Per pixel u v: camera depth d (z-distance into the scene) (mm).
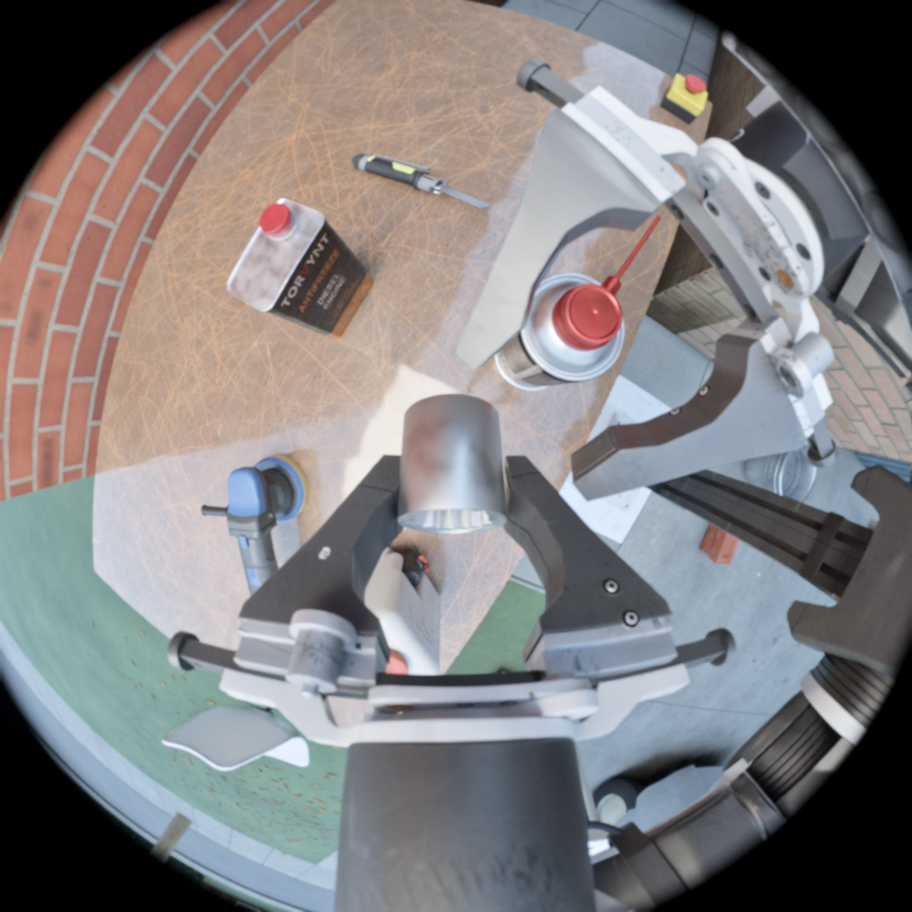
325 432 484
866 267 115
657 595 87
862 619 104
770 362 74
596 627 81
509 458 141
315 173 421
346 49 369
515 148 403
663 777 1570
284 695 69
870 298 119
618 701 69
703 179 59
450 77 380
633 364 1180
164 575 549
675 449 94
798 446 78
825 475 1186
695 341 1093
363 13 345
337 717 578
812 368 62
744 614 1324
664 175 67
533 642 87
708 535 1241
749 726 1481
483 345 101
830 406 759
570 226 80
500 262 90
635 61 343
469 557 502
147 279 457
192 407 489
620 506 776
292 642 77
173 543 533
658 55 876
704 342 1060
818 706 104
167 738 687
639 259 422
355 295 419
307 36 358
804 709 126
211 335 469
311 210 259
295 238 264
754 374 77
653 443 98
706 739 1494
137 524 535
